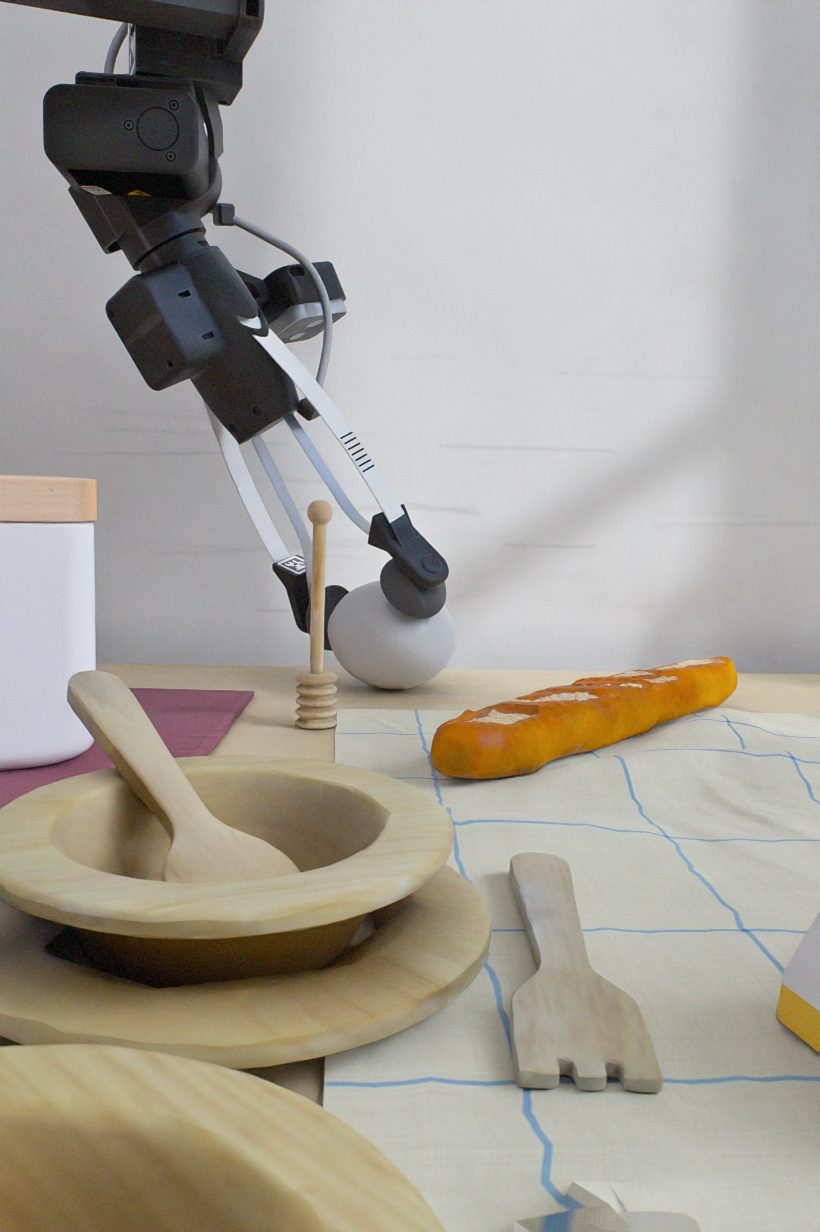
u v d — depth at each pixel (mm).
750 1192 188
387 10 689
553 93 702
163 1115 146
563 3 695
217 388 590
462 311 716
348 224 704
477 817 367
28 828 257
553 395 727
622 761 430
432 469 728
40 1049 161
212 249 579
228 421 604
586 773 423
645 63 703
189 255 570
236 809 303
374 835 270
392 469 726
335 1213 128
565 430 731
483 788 426
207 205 590
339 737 507
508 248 713
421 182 704
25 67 679
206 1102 149
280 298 615
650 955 280
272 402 583
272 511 725
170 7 486
